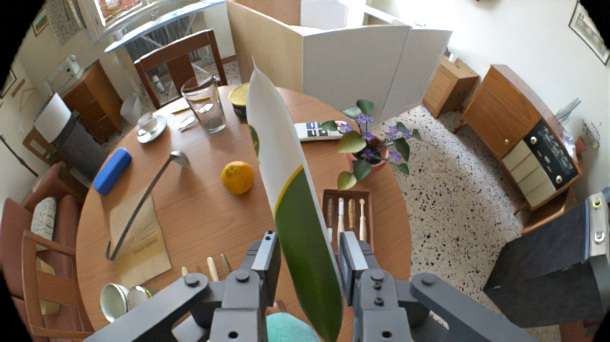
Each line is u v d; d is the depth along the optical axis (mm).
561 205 785
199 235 401
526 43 778
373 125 1396
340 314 86
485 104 1169
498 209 1255
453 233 1170
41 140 646
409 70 1100
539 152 862
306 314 87
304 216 97
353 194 453
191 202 437
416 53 991
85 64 1006
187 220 415
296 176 103
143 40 1308
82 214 389
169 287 58
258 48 978
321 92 876
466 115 1382
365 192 443
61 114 536
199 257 378
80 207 857
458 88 1387
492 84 1036
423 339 56
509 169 1160
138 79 1681
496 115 1116
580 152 595
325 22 1588
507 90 941
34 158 714
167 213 420
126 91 1591
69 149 662
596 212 304
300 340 178
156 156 498
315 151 514
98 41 930
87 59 988
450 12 1258
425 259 1094
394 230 421
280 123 110
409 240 410
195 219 418
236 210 433
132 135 541
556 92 724
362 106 456
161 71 1712
